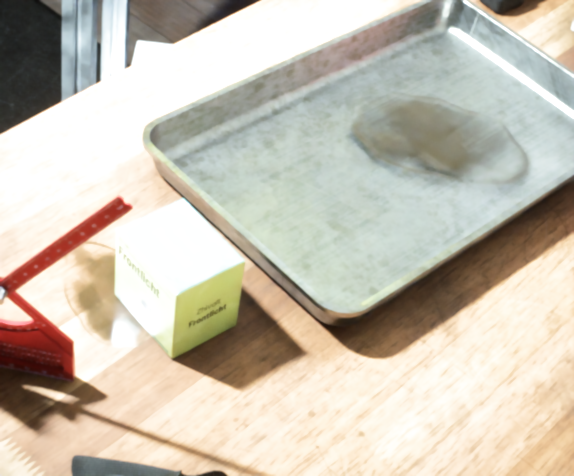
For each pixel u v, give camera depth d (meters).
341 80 0.903
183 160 0.817
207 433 0.663
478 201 0.826
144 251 0.674
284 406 0.683
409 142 0.857
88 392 0.672
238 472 0.647
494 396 0.707
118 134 0.830
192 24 2.351
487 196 0.831
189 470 0.644
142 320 0.706
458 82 0.921
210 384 0.687
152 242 0.680
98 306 0.717
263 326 0.723
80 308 0.714
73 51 1.503
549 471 0.672
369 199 0.813
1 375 0.672
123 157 0.814
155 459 0.646
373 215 0.803
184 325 0.680
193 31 2.335
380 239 0.787
